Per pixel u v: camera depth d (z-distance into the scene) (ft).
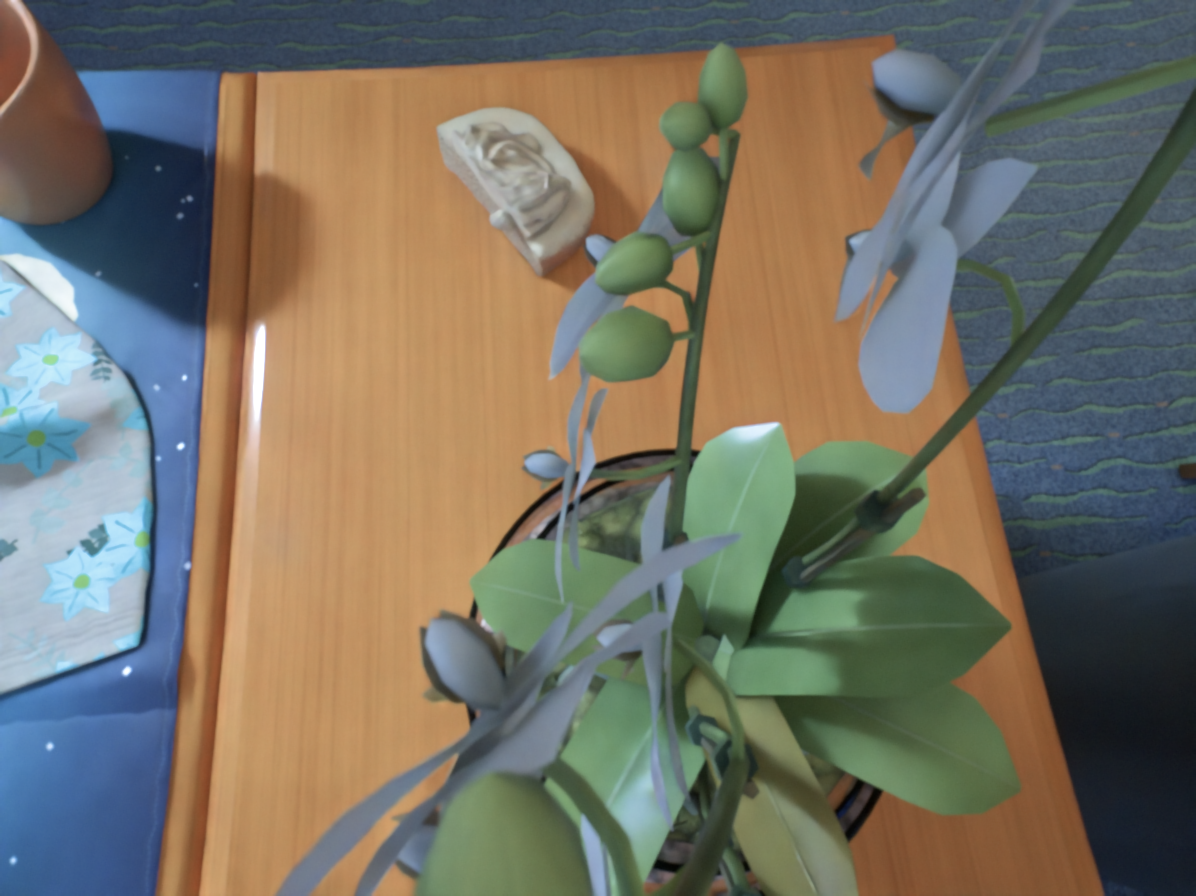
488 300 1.761
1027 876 1.421
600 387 1.697
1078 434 4.426
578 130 1.896
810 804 0.756
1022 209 4.855
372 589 1.569
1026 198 4.878
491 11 5.329
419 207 1.833
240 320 1.771
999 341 4.597
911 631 0.748
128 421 1.651
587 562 0.915
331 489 1.631
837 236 1.806
